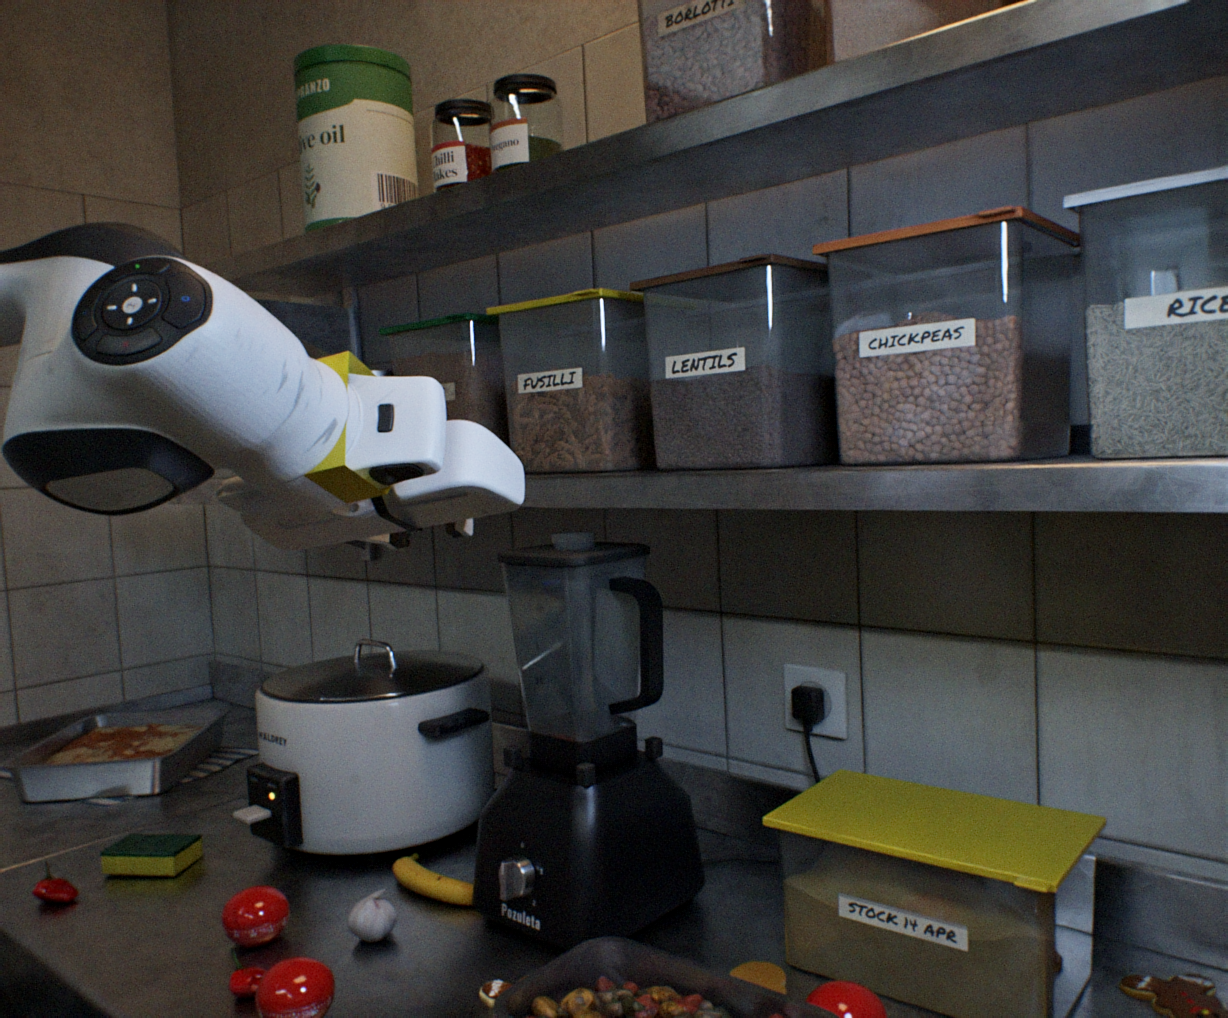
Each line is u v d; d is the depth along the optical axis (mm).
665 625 1380
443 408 635
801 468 935
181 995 981
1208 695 949
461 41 1555
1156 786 986
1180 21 765
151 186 2139
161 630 2163
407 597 1767
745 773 1311
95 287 518
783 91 853
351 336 1786
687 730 1370
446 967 1013
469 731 1340
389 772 1265
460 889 1145
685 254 1307
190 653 2211
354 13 1726
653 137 947
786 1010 810
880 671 1171
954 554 1100
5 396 1934
